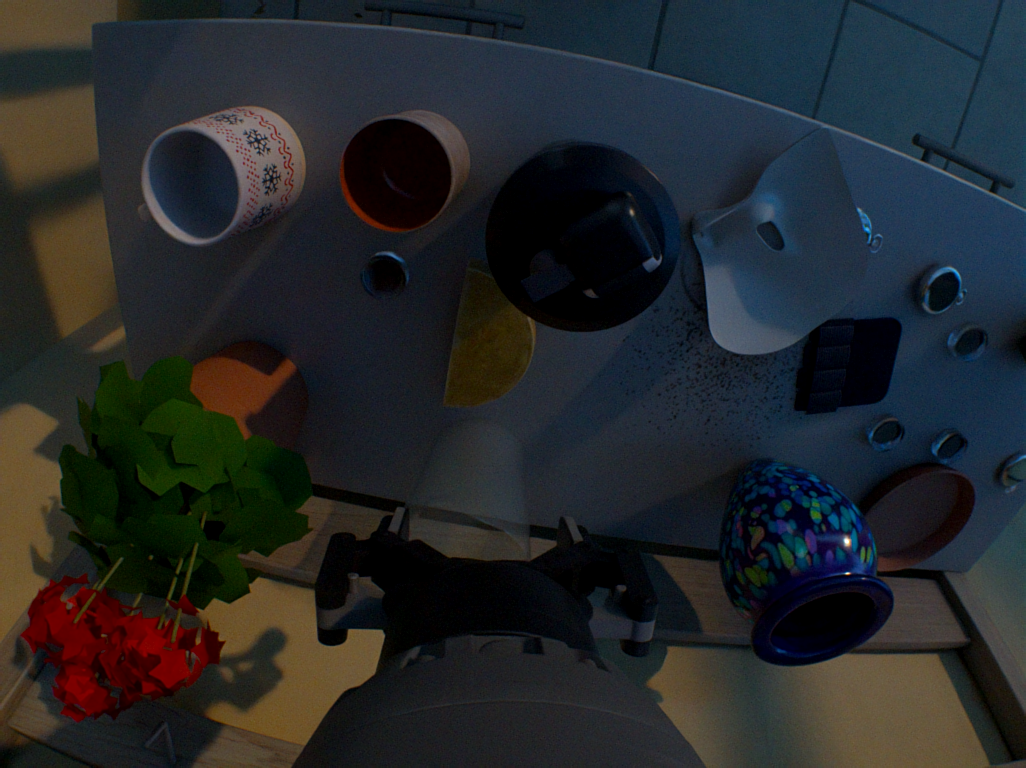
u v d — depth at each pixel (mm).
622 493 565
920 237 395
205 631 257
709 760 432
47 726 307
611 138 380
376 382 509
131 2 736
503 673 98
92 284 864
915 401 482
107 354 799
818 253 398
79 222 791
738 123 365
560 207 244
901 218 388
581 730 81
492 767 71
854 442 513
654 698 485
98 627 272
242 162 319
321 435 549
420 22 1025
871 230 387
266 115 363
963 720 473
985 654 512
